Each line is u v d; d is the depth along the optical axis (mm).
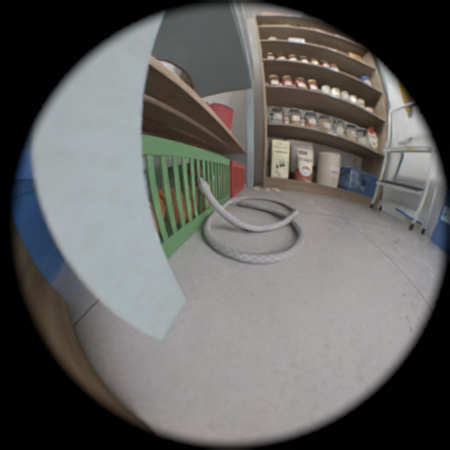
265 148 675
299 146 732
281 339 53
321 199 531
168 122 174
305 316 66
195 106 135
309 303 76
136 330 50
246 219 255
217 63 232
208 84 394
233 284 105
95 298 58
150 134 209
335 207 389
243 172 660
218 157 259
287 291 92
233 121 884
